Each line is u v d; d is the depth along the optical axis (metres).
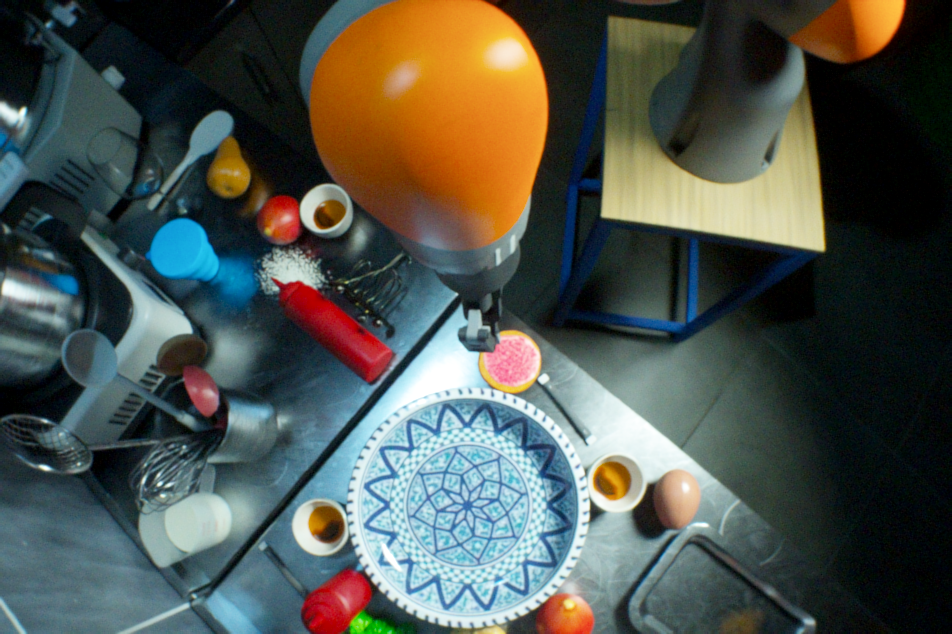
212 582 0.753
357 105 0.246
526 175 0.307
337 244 0.832
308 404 0.786
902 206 1.558
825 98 1.675
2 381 0.578
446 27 0.234
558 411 0.740
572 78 1.806
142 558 0.701
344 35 0.277
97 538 0.658
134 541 0.715
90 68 0.768
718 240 0.866
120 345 0.661
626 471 0.684
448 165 0.260
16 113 0.654
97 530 0.673
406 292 0.803
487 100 0.243
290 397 0.792
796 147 0.849
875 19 0.450
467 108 0.242
